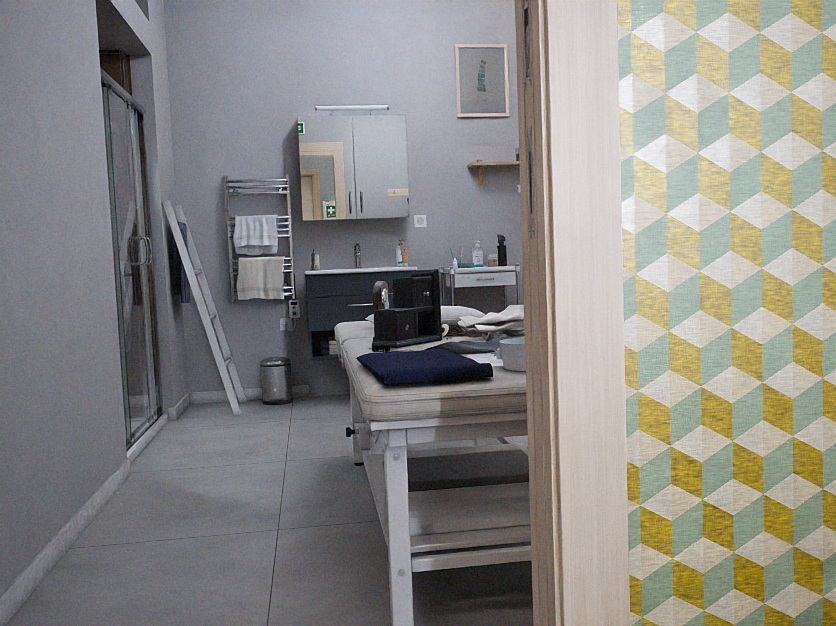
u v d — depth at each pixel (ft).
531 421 3.926
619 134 3.524
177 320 15.492
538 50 3.507
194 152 16.010
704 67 3.612
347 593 6.747
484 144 16.914
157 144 14.302
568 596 3.636
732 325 3.720
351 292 15.245
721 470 3.762
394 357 6.435
